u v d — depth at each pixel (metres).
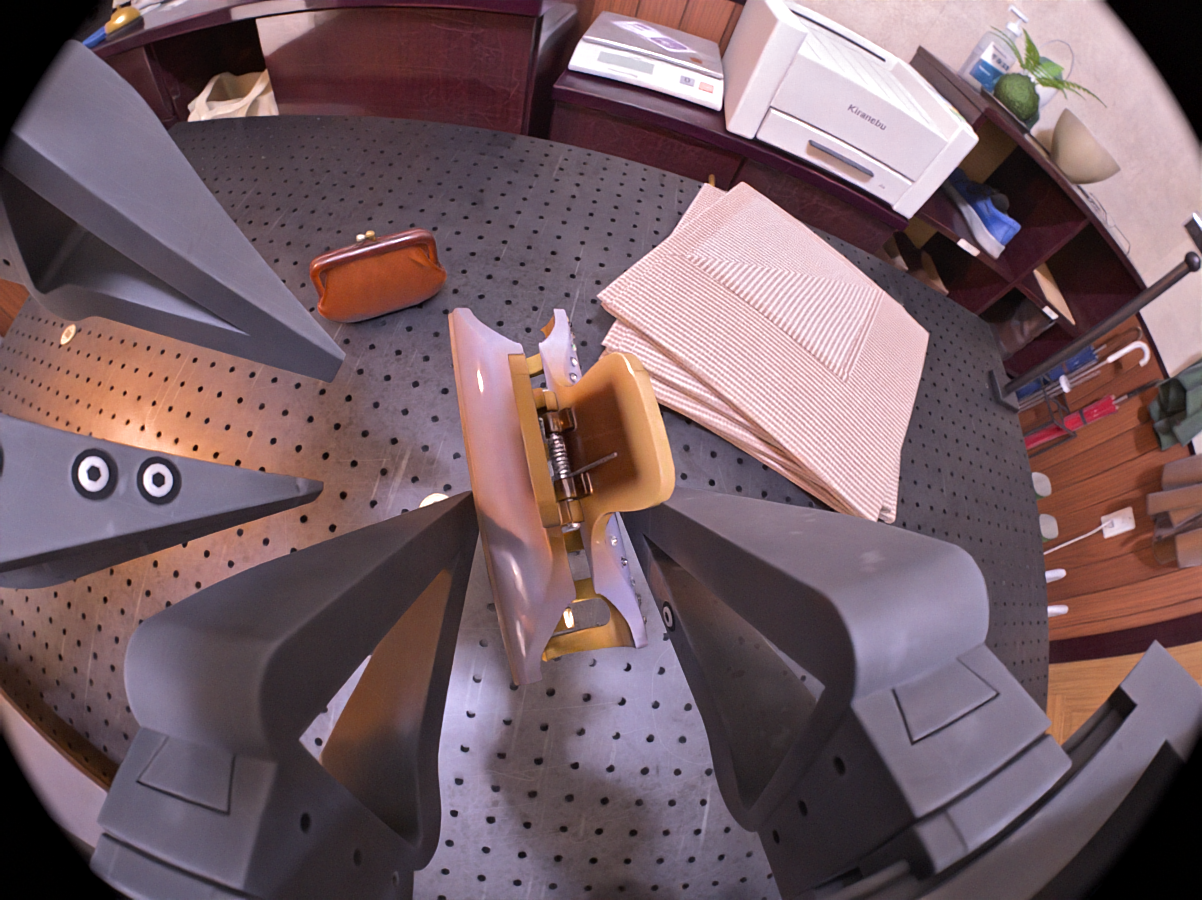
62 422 0.231
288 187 0.387
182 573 0.233
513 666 0.082
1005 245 0.702
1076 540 0.915
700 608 0.075
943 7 0.445
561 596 0.082
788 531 0.052
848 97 0.443
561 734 0.258
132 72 0.332
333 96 0.484
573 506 0.084
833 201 0.616
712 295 0.367
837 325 0.392
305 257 0.356
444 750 0.238
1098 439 0.891
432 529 0.072
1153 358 0.681
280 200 0.378
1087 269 0.688
